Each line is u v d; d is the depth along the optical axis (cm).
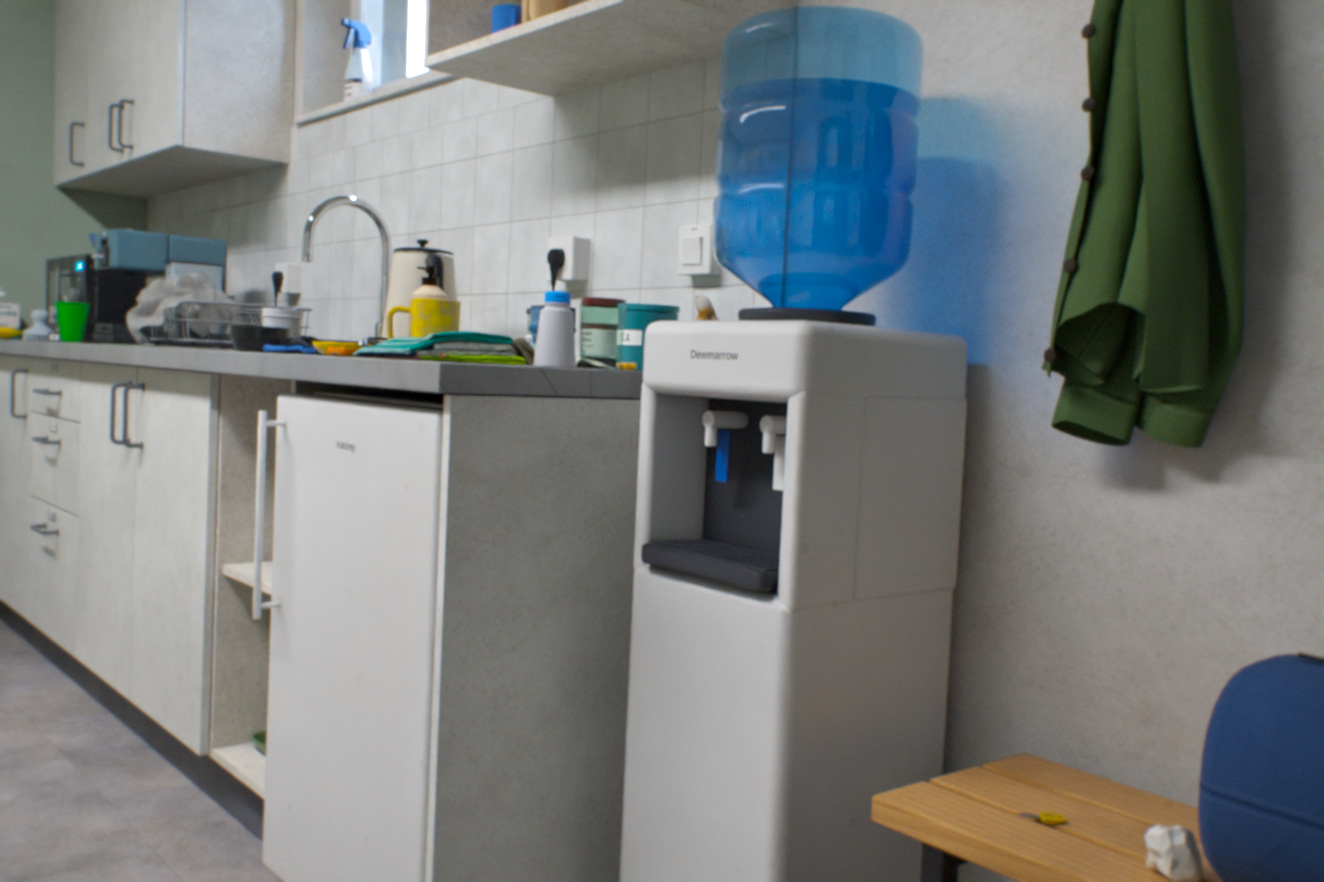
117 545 275.5
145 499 259.9
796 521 142.3
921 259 171.9
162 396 251.2
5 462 362.3
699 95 207.5
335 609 183.0
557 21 189.5
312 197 330.7
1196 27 130.2
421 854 162.6
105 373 282.8
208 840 224.9
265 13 335.1
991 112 162.9
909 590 156.4
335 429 183.0
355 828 177.6
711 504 168.9
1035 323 157.7
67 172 406.9
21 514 346.8
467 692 161.0
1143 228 132.5
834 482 145.6
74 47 399.1
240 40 331.3
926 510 157.4
